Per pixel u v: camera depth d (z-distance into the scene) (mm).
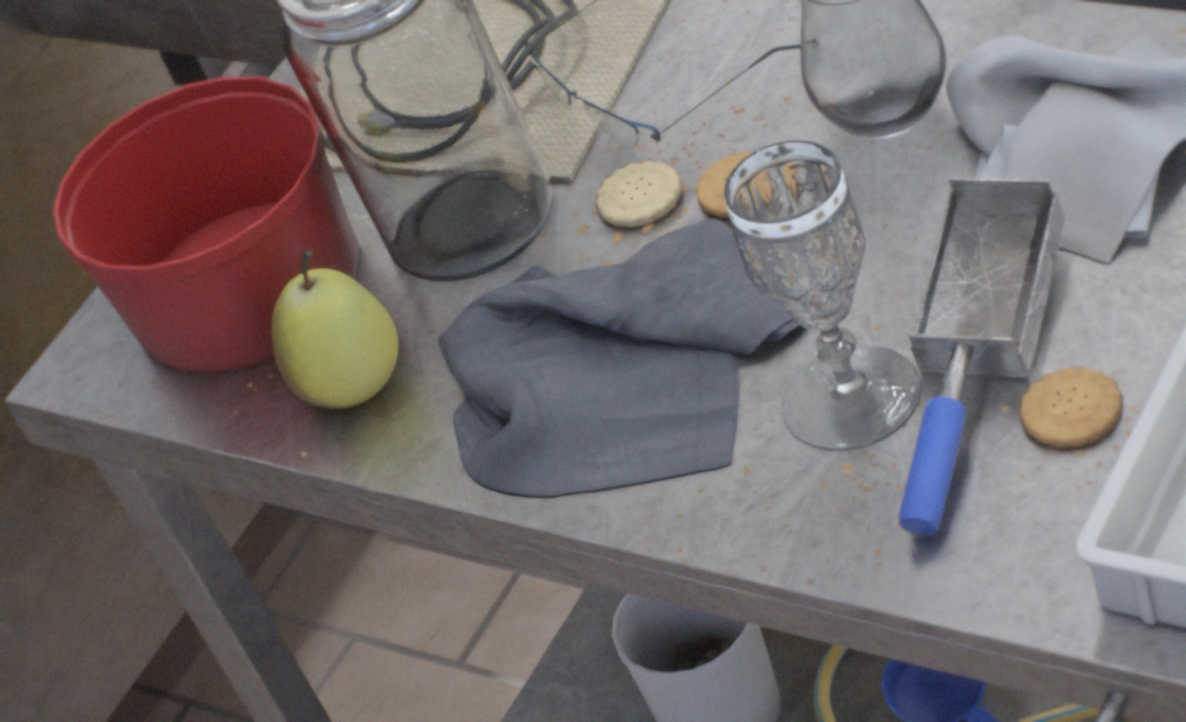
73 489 2382
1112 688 1280
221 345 1586
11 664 2352
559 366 1496
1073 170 1487
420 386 1546
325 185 1582
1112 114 1500
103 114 2331
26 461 2324
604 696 2138
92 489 2403
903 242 1513
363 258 1643
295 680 1860
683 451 1445
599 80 1692
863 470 1401
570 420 1466
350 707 2617
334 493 1523
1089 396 1380
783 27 1683
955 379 1385
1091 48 1583
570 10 1712
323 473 1518
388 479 1500
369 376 1521
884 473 1395
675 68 1685
